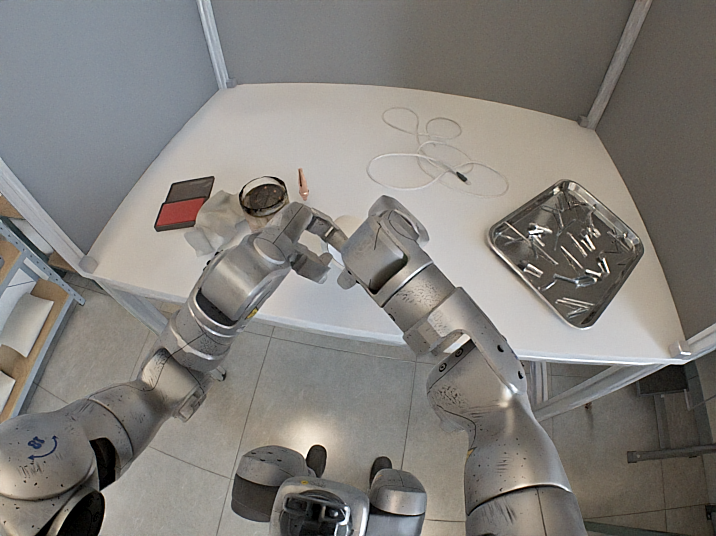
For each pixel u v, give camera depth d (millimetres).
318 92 904
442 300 244
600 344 444
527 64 755
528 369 1215
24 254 1014
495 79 822
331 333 532
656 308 473
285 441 1086
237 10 756
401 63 848
